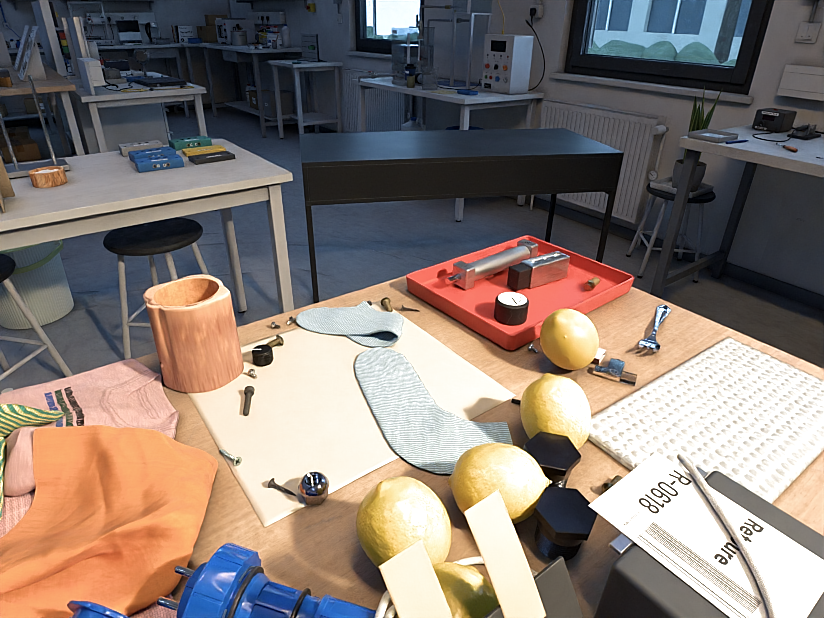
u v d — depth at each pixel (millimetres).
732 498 324
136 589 327
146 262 2824
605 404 520
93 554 334
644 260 2721
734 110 2556
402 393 525
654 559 286
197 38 6622
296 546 374
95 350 2075
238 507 403
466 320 640
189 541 350
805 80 2232
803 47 2252
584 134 3133
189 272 2722
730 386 541
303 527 388
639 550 291
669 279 2401
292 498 411
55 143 4449
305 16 5641
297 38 5922
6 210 1275
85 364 1990
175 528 348
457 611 274
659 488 330
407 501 329
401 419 490
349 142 2013
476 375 559
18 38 5999
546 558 369
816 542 295
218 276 2686
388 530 321
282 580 350
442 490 422
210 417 492
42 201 1339
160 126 3898
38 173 1431
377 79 3960
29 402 497
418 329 639
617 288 703
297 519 394
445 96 3163
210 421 488
